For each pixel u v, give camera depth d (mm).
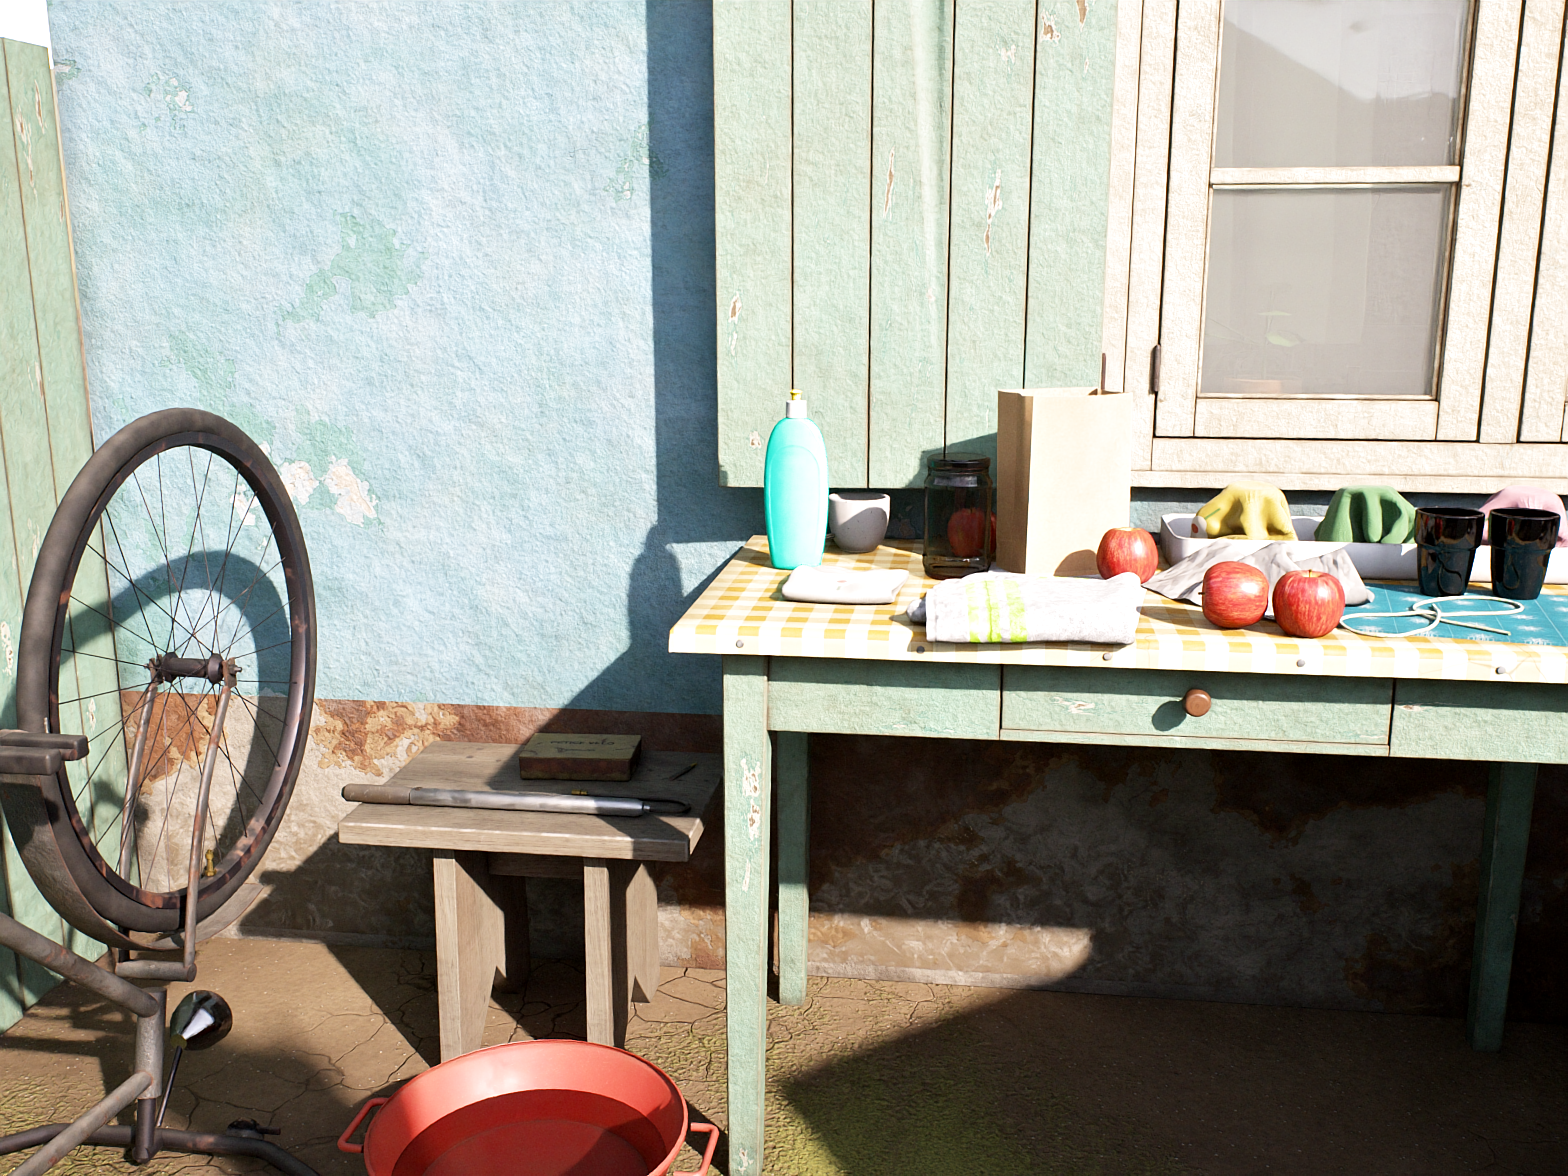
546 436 2268
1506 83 1949
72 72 2244
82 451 2349
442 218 2214
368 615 2377
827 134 2000
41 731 1619
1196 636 1629
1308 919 2274
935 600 1654
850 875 2363
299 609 2238
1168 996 2335
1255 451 2100
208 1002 1984
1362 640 1611
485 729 2394
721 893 2402
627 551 2292
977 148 1991
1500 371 2030
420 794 2067
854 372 2071
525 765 2178
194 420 1911
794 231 2032
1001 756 2284
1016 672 1683
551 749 2205
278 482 2143
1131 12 1988
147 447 1809
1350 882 2251
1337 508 1981
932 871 2342
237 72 2208
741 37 1979
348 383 2294
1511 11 1929
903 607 1767
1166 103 2012
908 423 2082
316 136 2213
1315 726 1649
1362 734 1644
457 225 2213
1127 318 2084
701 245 2170
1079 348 2042
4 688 2175
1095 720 1683
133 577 2419
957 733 1709
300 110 2208
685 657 2318
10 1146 1902
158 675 1961
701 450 2239
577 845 1975
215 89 2219
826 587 1799
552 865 2171
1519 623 1674
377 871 2479
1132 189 2040
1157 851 2284
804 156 2009
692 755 2290
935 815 2321
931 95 1980
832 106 1992
